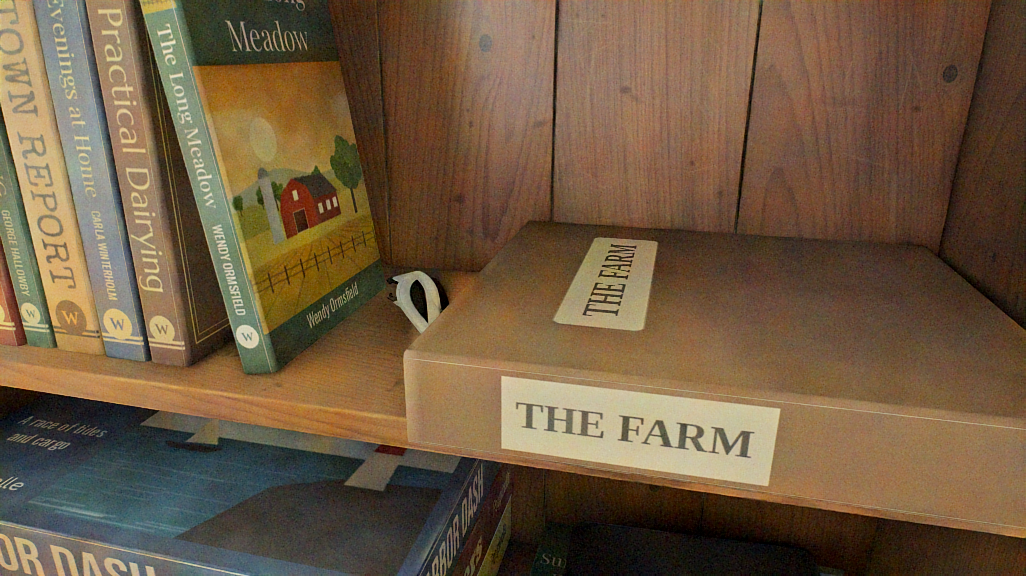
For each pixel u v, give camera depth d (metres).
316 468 0.490
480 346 0.325
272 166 0.409
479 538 0.537
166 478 0.478
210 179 0.368
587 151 0.538
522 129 0.545
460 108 0.552
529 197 0.562
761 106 0.496
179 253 0.398
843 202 0.503
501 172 0.561
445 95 0.552
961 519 0.277
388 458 0.503
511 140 0.550
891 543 0.543
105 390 0.407
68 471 0.484
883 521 0.567
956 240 0.470
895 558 0.531
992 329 0.346
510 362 0.309
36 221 0.408
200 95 0.354
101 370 0.410
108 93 0.365
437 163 0.572
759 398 0.282
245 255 0.381
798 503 0.318
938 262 0.457
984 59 0.448
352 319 0.489
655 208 0.539
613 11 0.500
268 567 0.396
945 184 0.482
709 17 0.485
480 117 0.551
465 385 0.315
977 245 0.436
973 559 0.403
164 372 0.408
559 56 0.520
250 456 0.504
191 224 0.406
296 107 0.438
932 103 0.468
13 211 0.410
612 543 0.533
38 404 0.576
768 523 0.605
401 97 0.562
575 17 0.508
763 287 0.407
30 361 0.421
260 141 0.399
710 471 0.298
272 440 0.525
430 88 0.553
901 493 0.280
